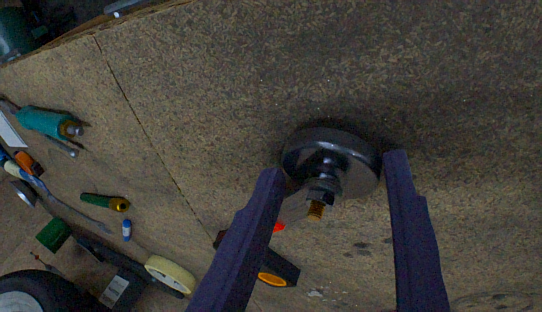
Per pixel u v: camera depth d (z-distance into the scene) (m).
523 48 0.074
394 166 0.108
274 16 0.121
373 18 0.101
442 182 0.121
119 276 0.571
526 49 0.074
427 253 0.065
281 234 0.216
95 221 0.483
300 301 0.292
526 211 0.101
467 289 0.154
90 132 0.269
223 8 0.130
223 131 0.177
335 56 0.117
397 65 0.106
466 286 0.152
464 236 0.131
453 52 0.091
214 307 0.081
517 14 0.071
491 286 0.140
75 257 0.767
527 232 0.106
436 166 0.119
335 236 0.186
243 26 0.131
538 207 0.096
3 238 0.937
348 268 0.204
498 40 0.079
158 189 0.268
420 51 0.098
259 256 0.109
